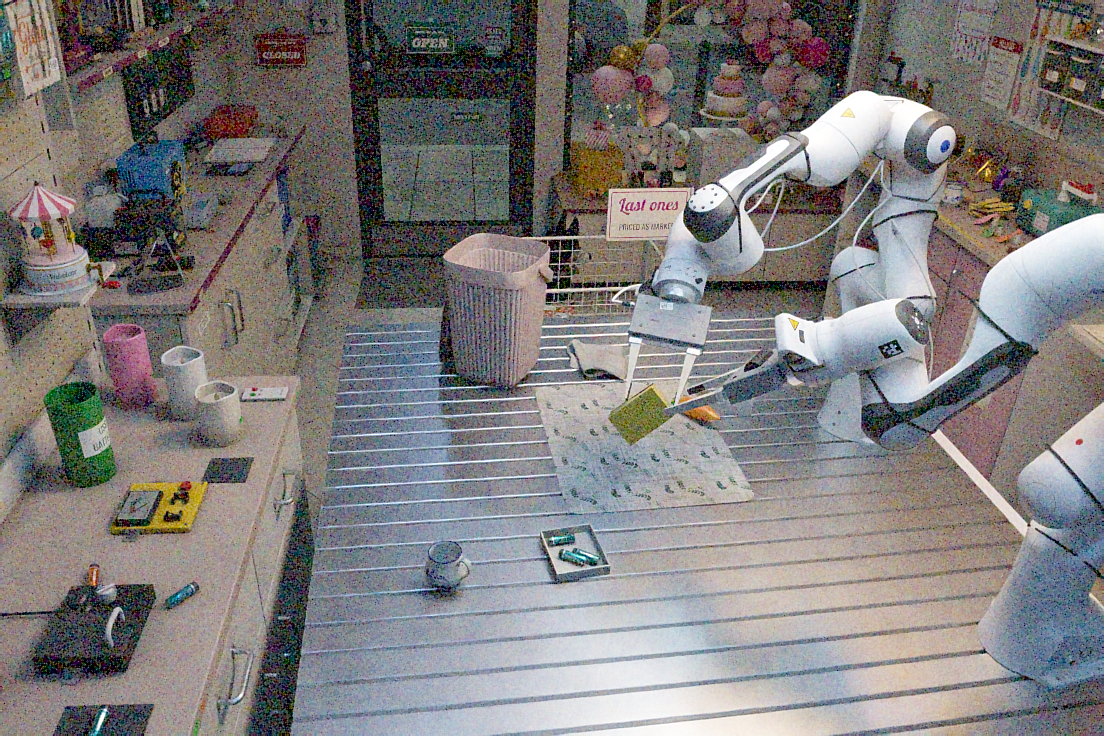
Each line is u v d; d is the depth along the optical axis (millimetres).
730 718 1225
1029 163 3216
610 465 1758
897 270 1669
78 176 2439
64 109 1842
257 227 2865
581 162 4251
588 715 1224
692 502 1659
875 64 4429
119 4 2294
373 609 1392
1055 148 3096
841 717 1229
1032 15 3194
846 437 1865
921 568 1511
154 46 2307
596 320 2344
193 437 1583
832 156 1490
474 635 1351
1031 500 1152
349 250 4650
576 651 1328
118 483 1455
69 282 1416
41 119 1527
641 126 4478
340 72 4213
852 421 1850
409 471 1723
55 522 1360
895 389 1206
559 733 1208
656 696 1257
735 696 1260
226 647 1254
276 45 4083
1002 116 3408
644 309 1529
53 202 1372
